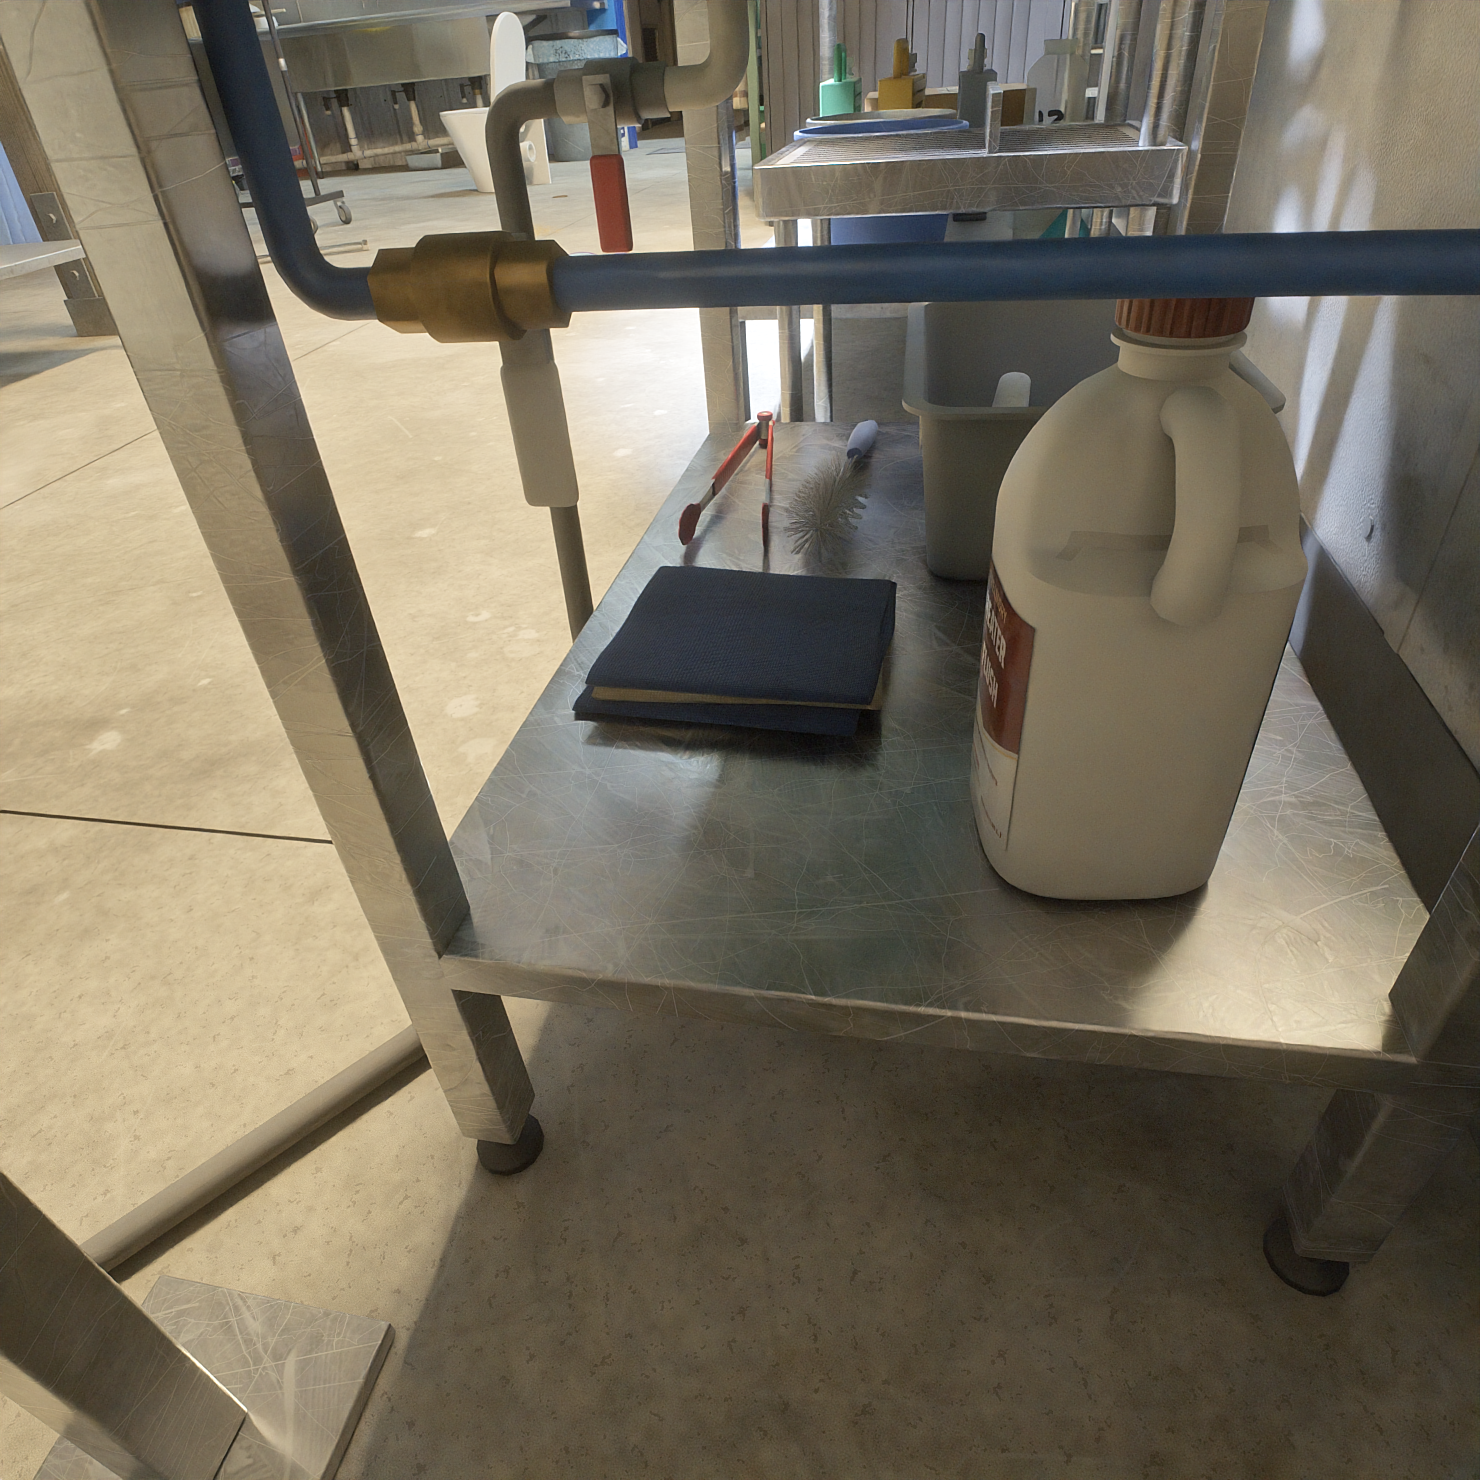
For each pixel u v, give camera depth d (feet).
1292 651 1.950
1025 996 1.302
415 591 3.847
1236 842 1.514
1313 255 0.803
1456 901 1.114
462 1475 1.412
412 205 15.659
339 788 1.241
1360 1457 1.359
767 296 0.906
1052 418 1.190
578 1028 2.069
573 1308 1.600
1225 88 2.455
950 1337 1.528
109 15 0.751
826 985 1.339
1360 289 0.815
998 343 2.843
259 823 2.707
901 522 2.575
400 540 4.278
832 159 3.263
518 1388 1.505
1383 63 2.383
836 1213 1.706
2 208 13.476
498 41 15.029
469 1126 1.726
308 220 0.964
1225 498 1.009
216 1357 1.528
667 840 1.604
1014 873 1.432
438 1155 1.843
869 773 1.714
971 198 3.053
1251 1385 1.444
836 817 1.624
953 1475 1.378
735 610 2.065
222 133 0.922
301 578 1.051
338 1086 1.895
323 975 2.232
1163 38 2.754
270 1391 1.483
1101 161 2.928
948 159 3.000
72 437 6.017
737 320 3.113
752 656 1.905
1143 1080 1.880
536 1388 1.503
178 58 0.825
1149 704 1.202
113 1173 1.847
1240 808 1.578
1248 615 1.124
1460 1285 1.536
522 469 1.180
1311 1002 1.262
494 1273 1.654
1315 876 1.444
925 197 3.075
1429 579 2.037
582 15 20.915
